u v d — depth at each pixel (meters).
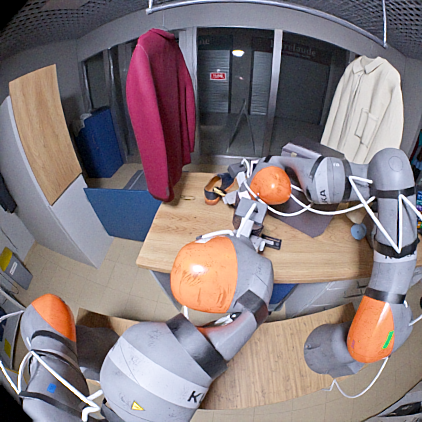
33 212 1.036
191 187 1.061
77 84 1.890
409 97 1.409
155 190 0.713
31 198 0.894
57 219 1.003
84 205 1.325
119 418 0.069
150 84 0.429
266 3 0.347
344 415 0.486
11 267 0.856
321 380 0.420
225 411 0.713
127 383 0.097
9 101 0.326
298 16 1.293
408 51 0.853
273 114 2.373
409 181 0.244
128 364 0.116
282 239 0.795
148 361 0.125
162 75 0.529
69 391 0.077
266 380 0.458
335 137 0.806
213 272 0.232
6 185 0.826
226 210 0.925
